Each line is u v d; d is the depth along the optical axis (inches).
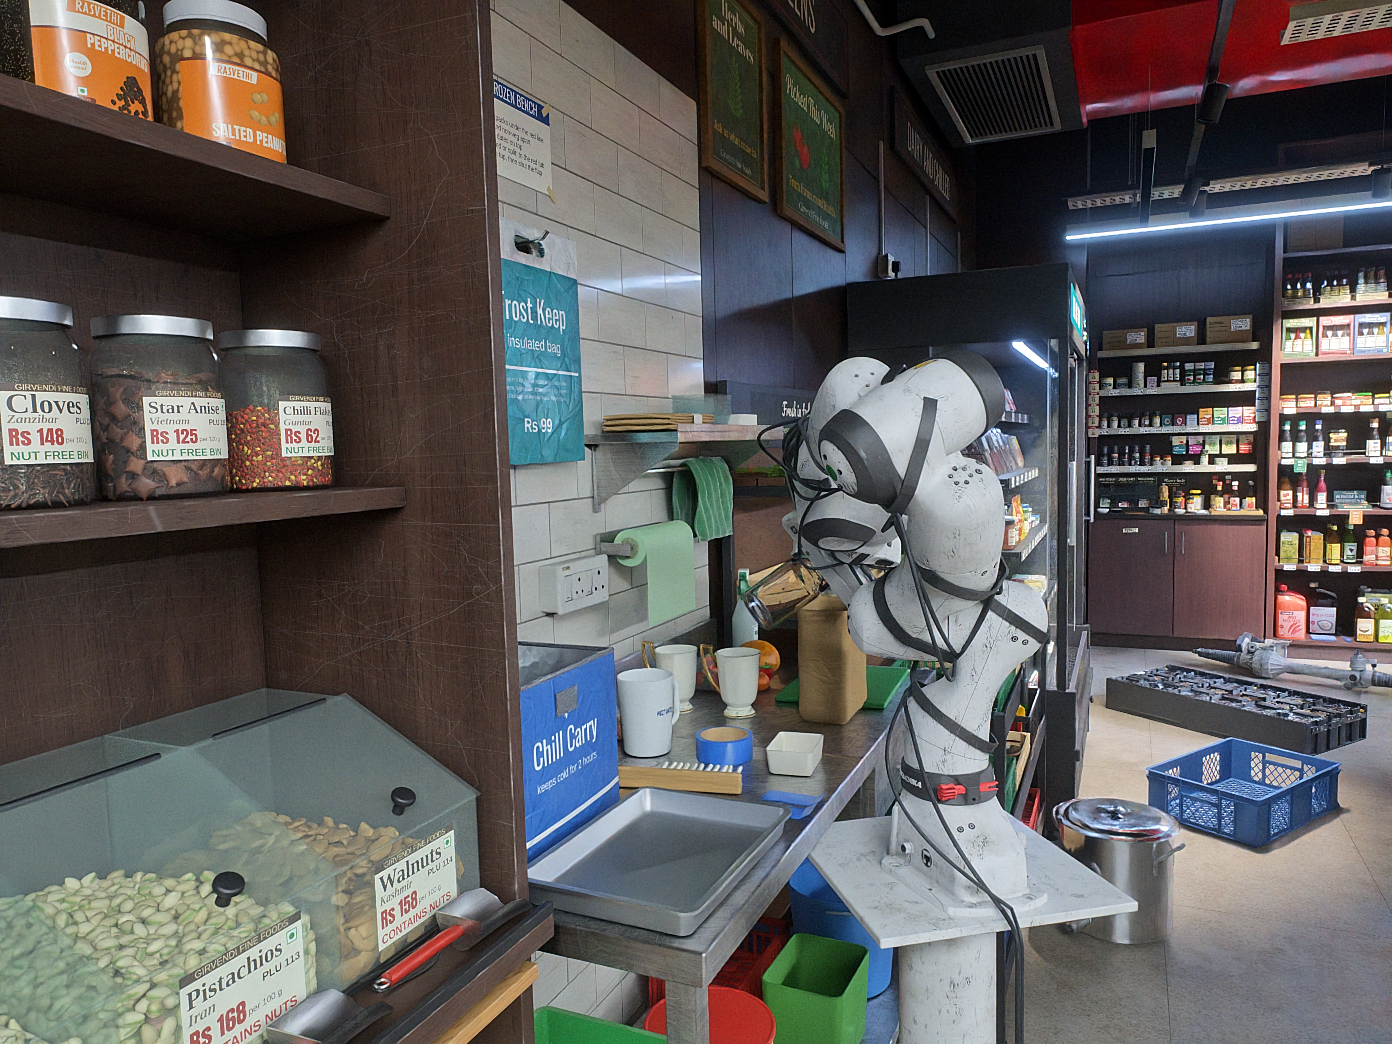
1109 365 253.55
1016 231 243.65
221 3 35.00
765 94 103.11
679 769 56.40
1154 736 173.47
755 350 103.70
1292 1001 92.19
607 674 52.45
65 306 29.70
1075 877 49.07
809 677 69.18
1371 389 230.39
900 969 51.76
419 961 33.69
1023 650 48.14
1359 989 93.85
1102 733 176.03
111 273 37.48
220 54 34.73
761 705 74.28
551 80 66.79
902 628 47.77
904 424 39.85
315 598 42.71
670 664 71.87
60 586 35.83
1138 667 224.68
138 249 38.49
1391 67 164.43
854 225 140.11
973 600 44.69
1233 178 195.40
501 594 38.50
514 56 62.77
